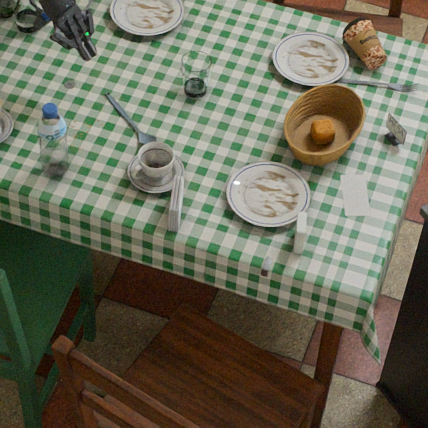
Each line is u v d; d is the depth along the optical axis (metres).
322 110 2.879
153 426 2.689
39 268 2.945
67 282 2.922
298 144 2.819
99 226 2.689
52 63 2.959
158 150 2.734
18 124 2.830
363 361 3.342
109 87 2.916
